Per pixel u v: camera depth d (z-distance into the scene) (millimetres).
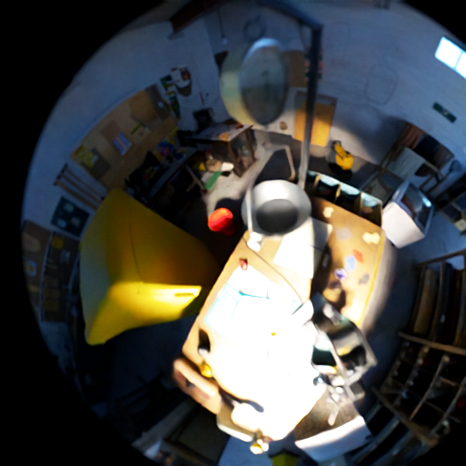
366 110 1442
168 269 620
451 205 1488
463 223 1392
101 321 194
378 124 1536
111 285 237
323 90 1462
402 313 1217
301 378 459
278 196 585
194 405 673
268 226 535
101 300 204
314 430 296
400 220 1215
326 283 663
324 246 726
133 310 377
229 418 259
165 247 739
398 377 719
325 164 2193
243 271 697
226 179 2109
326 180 1193
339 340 227
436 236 1603
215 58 1147
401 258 1509
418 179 1852
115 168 1022
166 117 1378
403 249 1557
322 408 485
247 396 408
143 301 419
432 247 1531
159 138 1509
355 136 1977
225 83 99
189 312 1000
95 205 862
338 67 1003
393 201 1171
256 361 508
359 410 687
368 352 194
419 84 588
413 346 844
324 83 1340
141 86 625
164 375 871
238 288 662
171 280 580
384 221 1438
